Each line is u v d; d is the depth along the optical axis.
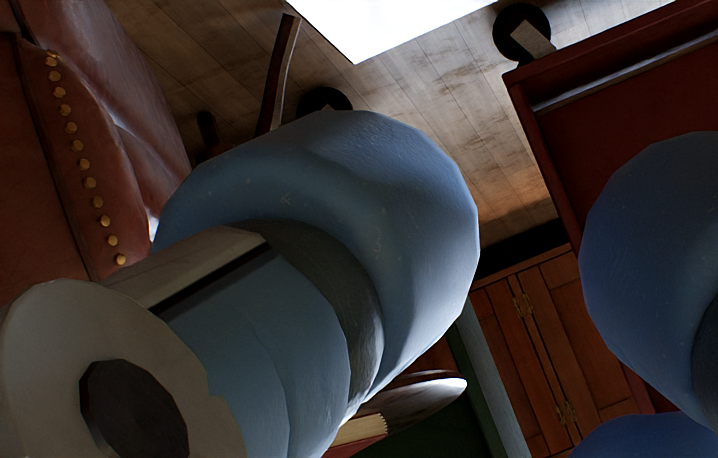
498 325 4.284
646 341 0.157
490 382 2.861
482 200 3.914
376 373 0.151
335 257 0.146
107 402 0.111
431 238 0.157
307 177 0.151
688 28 2.834
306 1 0.516
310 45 2.681
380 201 0.152
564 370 4.231
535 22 2.818
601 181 2.782
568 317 4.260
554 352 4.243
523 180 3.883
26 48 1.487
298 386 0.131
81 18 1.686
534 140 2.747
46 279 1.421
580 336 4.247
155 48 2.478
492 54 3.026
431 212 0.159
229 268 0.133
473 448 2.751
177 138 2.096
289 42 2.503
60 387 0.109
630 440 0.184
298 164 0.151
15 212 1.428
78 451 0.107
